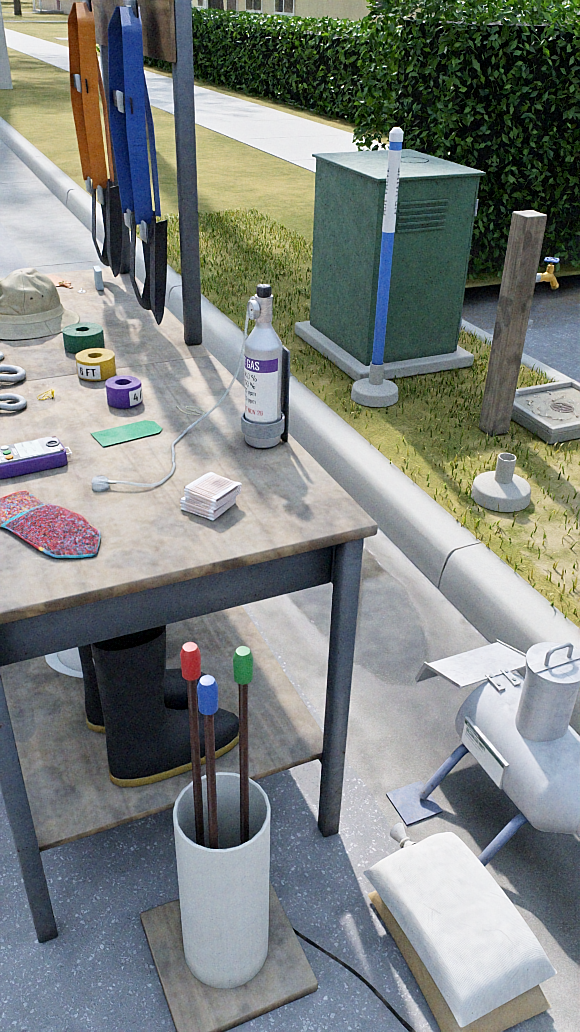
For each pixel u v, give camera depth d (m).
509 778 1.828
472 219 3.674
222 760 1.811
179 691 1.874
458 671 2.011
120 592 1.332
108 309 2.438
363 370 3.786
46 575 1.338
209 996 1.598
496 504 2.890
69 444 1.720
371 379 3.619
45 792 1.727
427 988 1.609
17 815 1.498
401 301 3.733
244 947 1.555
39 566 1.358
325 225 3.910
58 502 1.527
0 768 1.426
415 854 1.712
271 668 2.060
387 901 1.687
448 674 2.001
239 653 1.278
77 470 1.629
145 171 1.993
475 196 3.622
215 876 1.423
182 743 1.741
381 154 3.882
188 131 1.933
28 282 2.219
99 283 2.575
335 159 3.736
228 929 1.507
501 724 1.878
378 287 3.418
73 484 1.583
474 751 1.939
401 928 1.653
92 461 1.661
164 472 1.630
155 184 2.018
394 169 3.159
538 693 1.753
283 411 1.727
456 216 3.630
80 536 1.409
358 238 3.653
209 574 1.389
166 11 1.808
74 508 1.511
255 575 1.517
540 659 1.764
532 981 1.549
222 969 1.576
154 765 1.727
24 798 1.484
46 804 1.702
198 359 2.127
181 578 1.369
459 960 1.531
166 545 1.418
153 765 1.726
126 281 2.672
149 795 1.728
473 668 2.017
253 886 1.472
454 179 3.536
